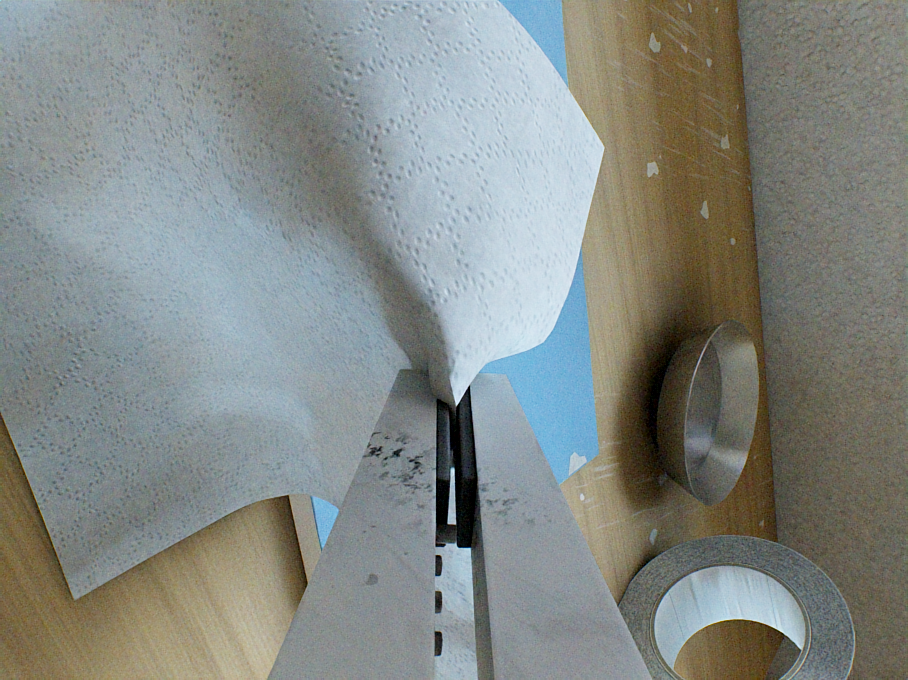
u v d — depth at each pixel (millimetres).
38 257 180
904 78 453
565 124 148
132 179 174
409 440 106
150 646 214
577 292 344
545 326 140
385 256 121
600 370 392
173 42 147
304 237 134
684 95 436
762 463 600
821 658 366
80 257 185
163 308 196
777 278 560
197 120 147
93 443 195
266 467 229
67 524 192
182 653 222
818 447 600
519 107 137
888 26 446
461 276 122
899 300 512
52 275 182
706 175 469
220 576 229
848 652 364
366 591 77
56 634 193
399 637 71
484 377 127
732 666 593
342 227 125
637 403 427
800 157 511
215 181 151
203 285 185
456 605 155
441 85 130
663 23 409
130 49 157
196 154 152
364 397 157
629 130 392
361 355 145
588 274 374
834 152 496
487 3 136
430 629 72
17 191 174
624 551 432
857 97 473
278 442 225
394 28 129
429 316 118
